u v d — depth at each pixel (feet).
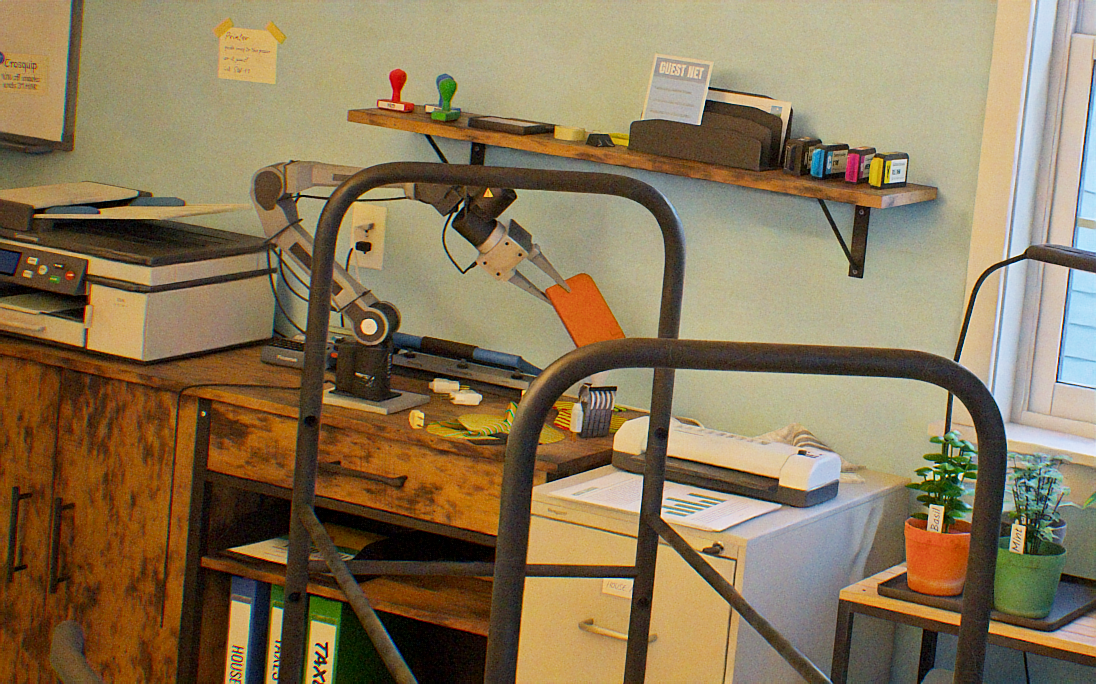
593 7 16.819
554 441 15.781
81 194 17.485
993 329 15.841
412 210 17.464
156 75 18.207
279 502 17.091
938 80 15.923
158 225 17.635
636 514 14.637
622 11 16.739
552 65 16.967
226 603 16.785
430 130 16.526
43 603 16.983
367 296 16.263
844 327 16.286
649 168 15.934
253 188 16.137
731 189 16.525
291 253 16.205
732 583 14.470
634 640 13.722
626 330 16.892
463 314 17.366
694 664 14.595
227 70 17.965
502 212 16.093
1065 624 14.702
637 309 16.850
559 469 15.330
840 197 15.449
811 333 16.378
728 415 16.647
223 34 17.957
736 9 16.422
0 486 17.054
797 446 15.979
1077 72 15.894
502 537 9.360
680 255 13.477
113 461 16.678
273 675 16.577
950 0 15.855
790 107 16.058
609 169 16.857
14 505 16.834
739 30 16.424
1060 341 16.084
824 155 15.733
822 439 16.400
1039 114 15.879
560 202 17.016
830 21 16.176
